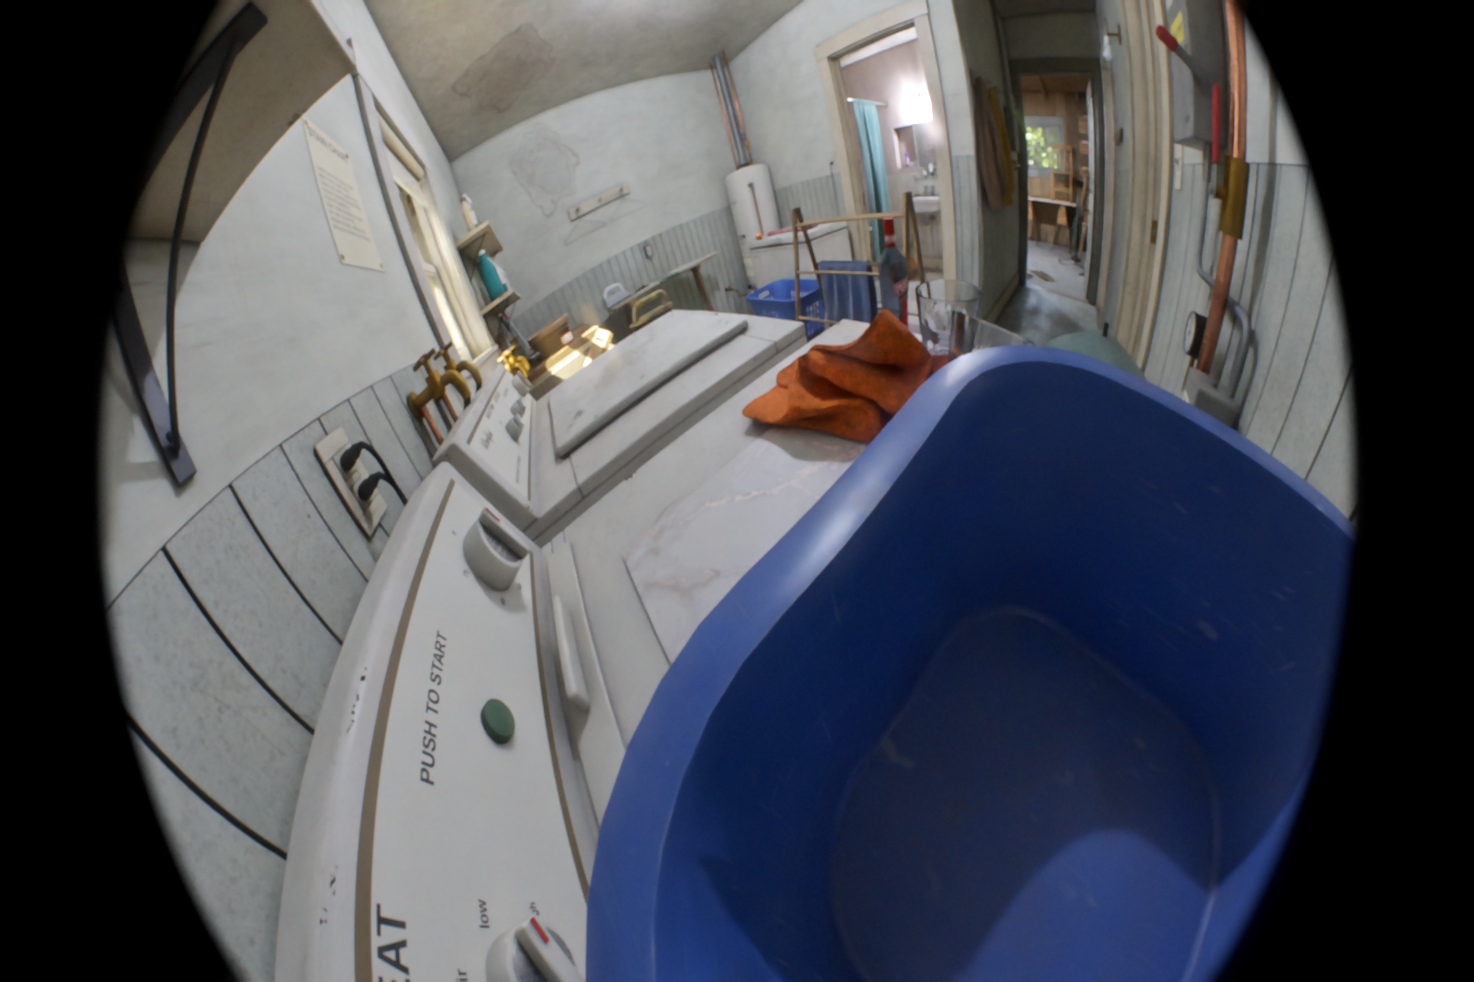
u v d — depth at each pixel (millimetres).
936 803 109
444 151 1392
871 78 2781
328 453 188
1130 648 82
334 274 231
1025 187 2046
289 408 135
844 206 2439
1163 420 59
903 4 1046
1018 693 121
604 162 2328
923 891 84
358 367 281
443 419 571
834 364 325
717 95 2600
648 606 261
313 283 181
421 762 86
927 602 134
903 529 104
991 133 1246
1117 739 70
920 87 2390
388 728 80
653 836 50
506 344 1663
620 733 192
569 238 2412
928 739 132
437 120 1068
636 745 66
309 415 166
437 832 71
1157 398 61
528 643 232
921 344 264
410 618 132
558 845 120
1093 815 58
